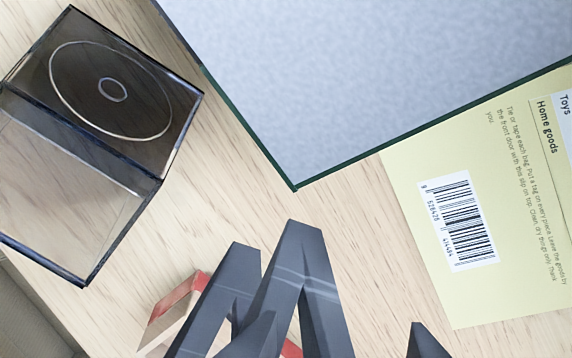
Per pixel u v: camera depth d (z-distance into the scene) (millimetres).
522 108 384
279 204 438
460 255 437
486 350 474
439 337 474
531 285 441
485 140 396
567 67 368
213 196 442
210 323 280
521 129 390
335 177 423
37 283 500
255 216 445
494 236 427
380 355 489
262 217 445
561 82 373
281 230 448
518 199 412
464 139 398
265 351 125
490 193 413
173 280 481
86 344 524
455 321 463
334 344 216
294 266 225
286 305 218
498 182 408
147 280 484
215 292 281
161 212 454
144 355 451
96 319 510
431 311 464
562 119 384
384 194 424
